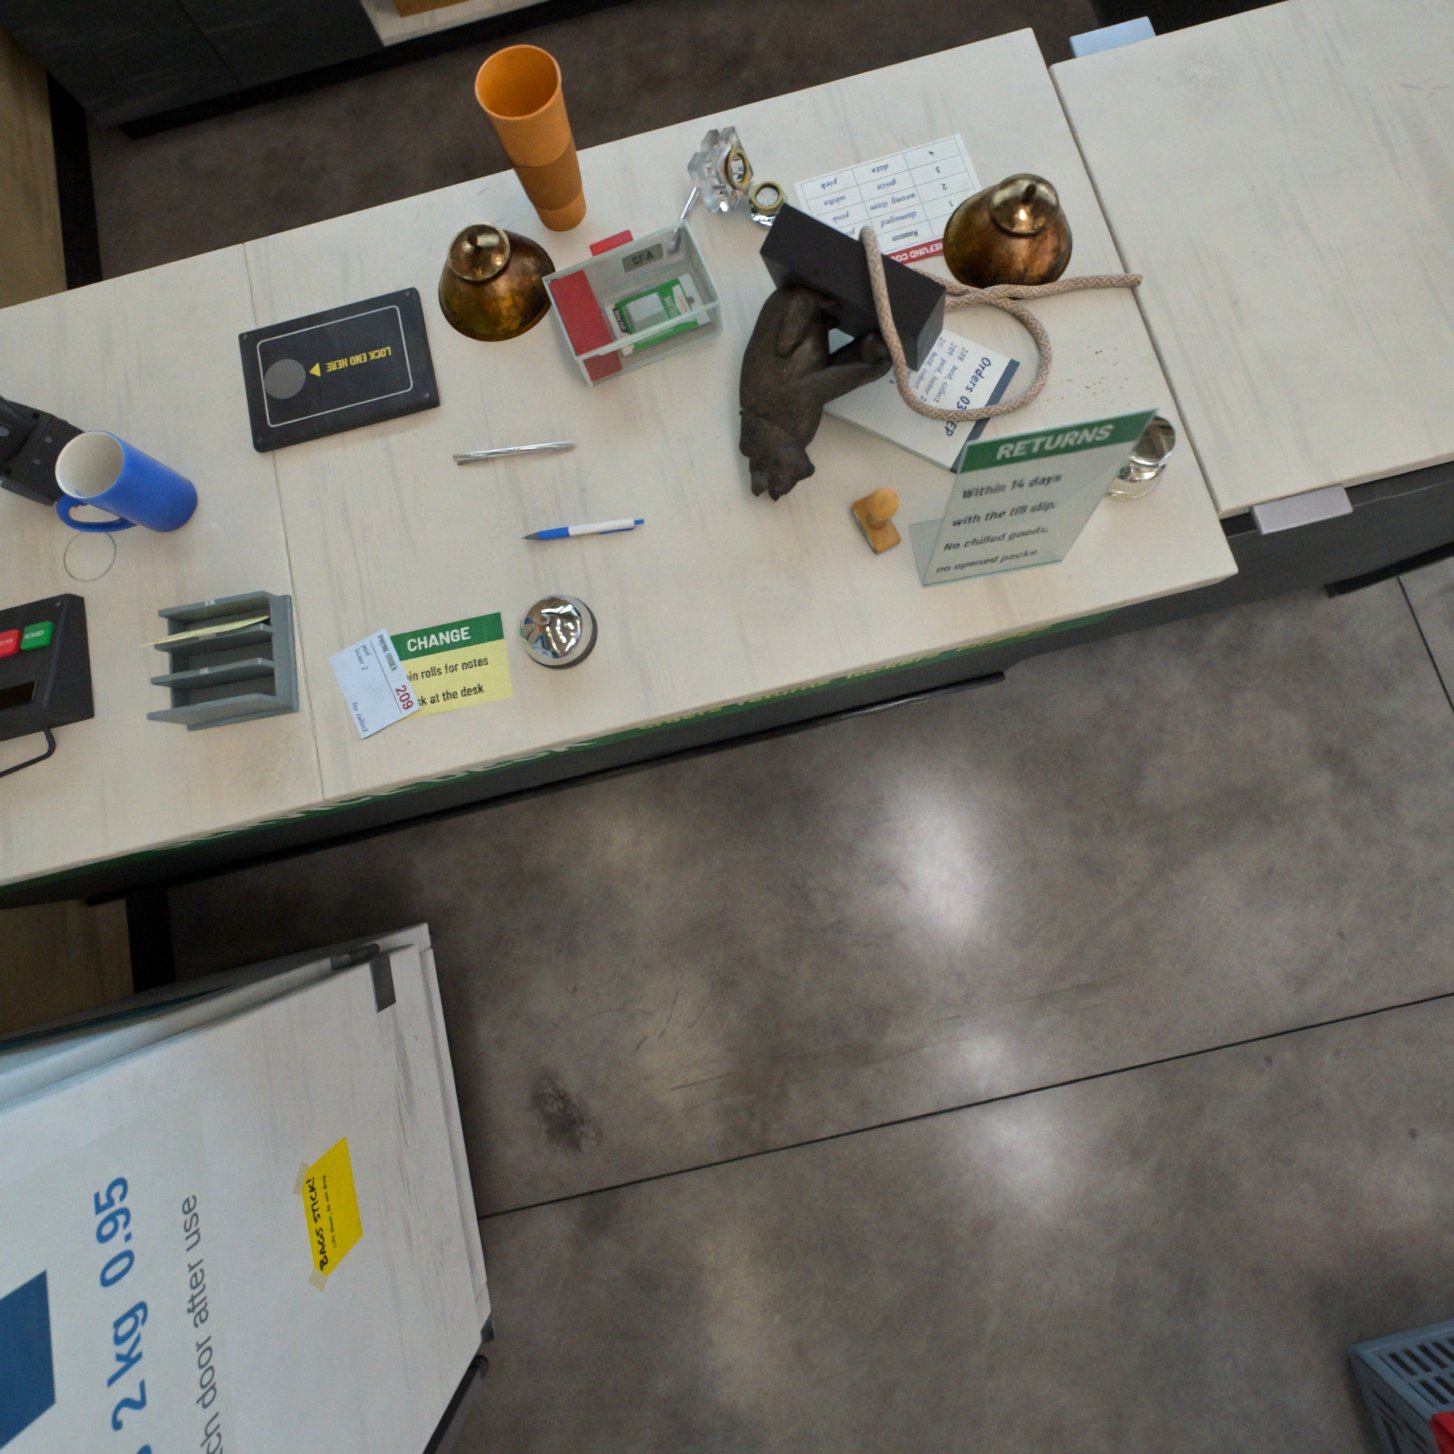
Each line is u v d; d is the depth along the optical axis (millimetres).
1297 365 741
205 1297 767
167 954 1639
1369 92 783
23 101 1839
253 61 1848
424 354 797
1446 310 739
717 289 800
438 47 1976
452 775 962
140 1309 698
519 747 734
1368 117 779
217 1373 760
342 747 747
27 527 813
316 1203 953
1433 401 726
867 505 731
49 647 746
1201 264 765
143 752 761
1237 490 725
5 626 766
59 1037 913
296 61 1871
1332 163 773
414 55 1981
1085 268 774
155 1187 743
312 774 745
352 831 1441
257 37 1800
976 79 819
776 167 819
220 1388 759
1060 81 811
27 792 763
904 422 752
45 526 811
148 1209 730
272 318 833
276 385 802
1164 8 1654
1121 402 748
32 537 810
